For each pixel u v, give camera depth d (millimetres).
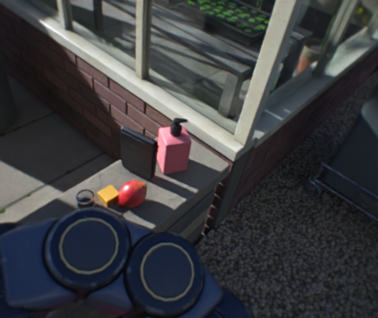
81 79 1542
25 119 1867
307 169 1756
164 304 216
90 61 1392
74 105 1726
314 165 1787
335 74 1544
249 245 1374
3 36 1913
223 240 1373
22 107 1936
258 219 1476
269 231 1438
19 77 2050
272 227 1456
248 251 1353
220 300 236
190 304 222
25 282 198
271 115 1240
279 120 1224
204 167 1024
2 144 1711
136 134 858
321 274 1327
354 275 1344
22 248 207
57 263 206
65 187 1574
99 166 1696
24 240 209
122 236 228
